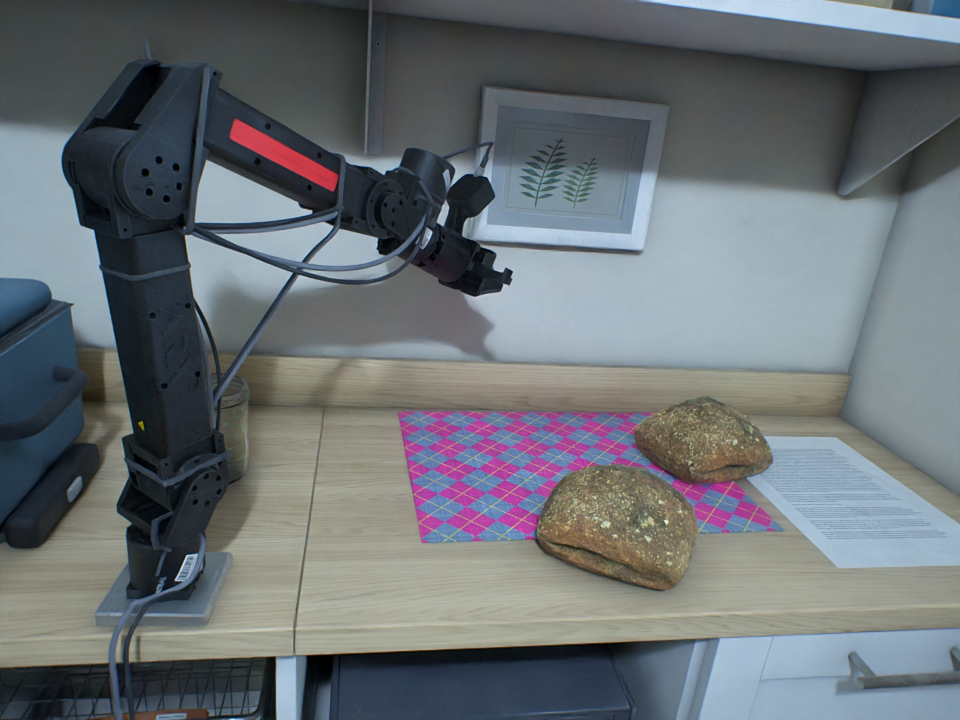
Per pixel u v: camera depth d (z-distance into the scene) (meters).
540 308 1.066
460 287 0.867
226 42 0.872
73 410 0.824
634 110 0.958
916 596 0.732
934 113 0.892
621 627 0.662
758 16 0.662
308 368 1.025
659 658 0.800
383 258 0.641
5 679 0.983
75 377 0.745
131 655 0.588
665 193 1.031
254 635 0.600
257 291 0.990
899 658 0.747
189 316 0.544
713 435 0.909
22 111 0.864
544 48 0.932
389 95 0.923
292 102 0.908
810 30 0.710
